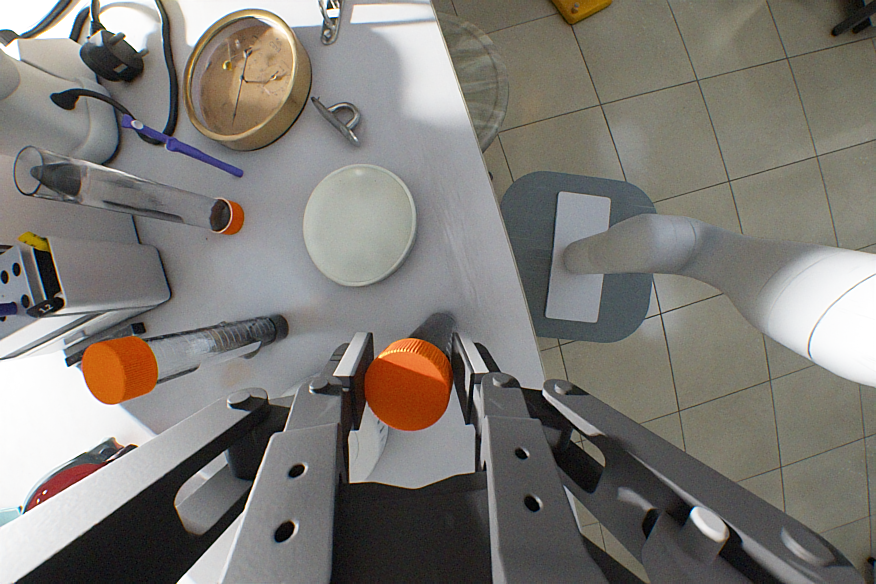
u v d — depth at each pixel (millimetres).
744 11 814
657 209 888
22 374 252
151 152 219
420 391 85
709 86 845
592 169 901
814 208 833
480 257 199
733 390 896
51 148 192
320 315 212
